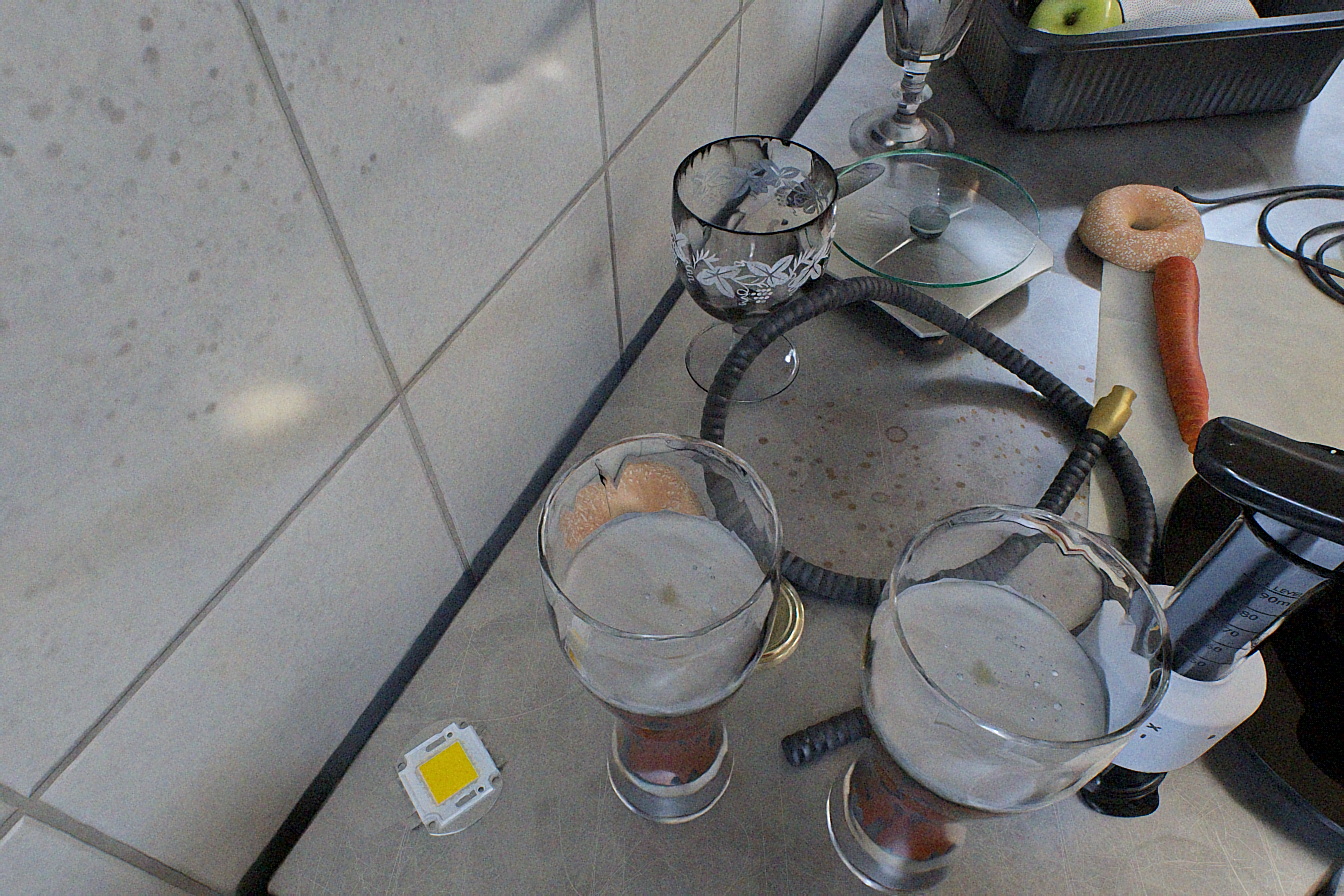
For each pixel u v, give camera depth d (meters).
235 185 0.287
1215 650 0.333
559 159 0.466
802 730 0.432
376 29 0.319
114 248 0.257
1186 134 0.757
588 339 0.579
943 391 0.583
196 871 0.394
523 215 0.452
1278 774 0.410
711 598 0.312
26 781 0.295
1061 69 0.711
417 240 0.381
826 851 0.409
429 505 0.466
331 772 0.470
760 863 0.406
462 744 0.440
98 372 0.266
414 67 0.343
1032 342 0.609
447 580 0.514
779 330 0.495
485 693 0.459
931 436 0.560
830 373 0.595
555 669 0.467
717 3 0.585
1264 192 0.699
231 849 0.412
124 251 0.260
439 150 0.374
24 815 0.299
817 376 0.594
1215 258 0.658
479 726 0.446
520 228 0.454
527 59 0.410
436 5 0.343
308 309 0.335
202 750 0.369
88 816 0.325
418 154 0.362
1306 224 0.680
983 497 0.530
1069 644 0.299
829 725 0.430
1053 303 0.633
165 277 0.275
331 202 0.327
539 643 0.476
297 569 0.383
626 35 0.488
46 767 0.300
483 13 0.370
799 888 0.400
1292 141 0.746
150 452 0.293
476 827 0.419
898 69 0.834
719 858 0.408
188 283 0.283
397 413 0.411
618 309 0.608
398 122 0.345
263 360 0.323
